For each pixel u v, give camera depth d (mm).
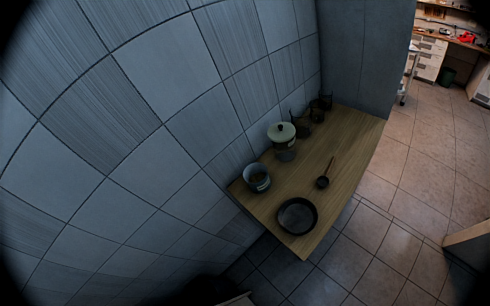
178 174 439
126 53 218
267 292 913
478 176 659
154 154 362
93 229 299
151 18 212
